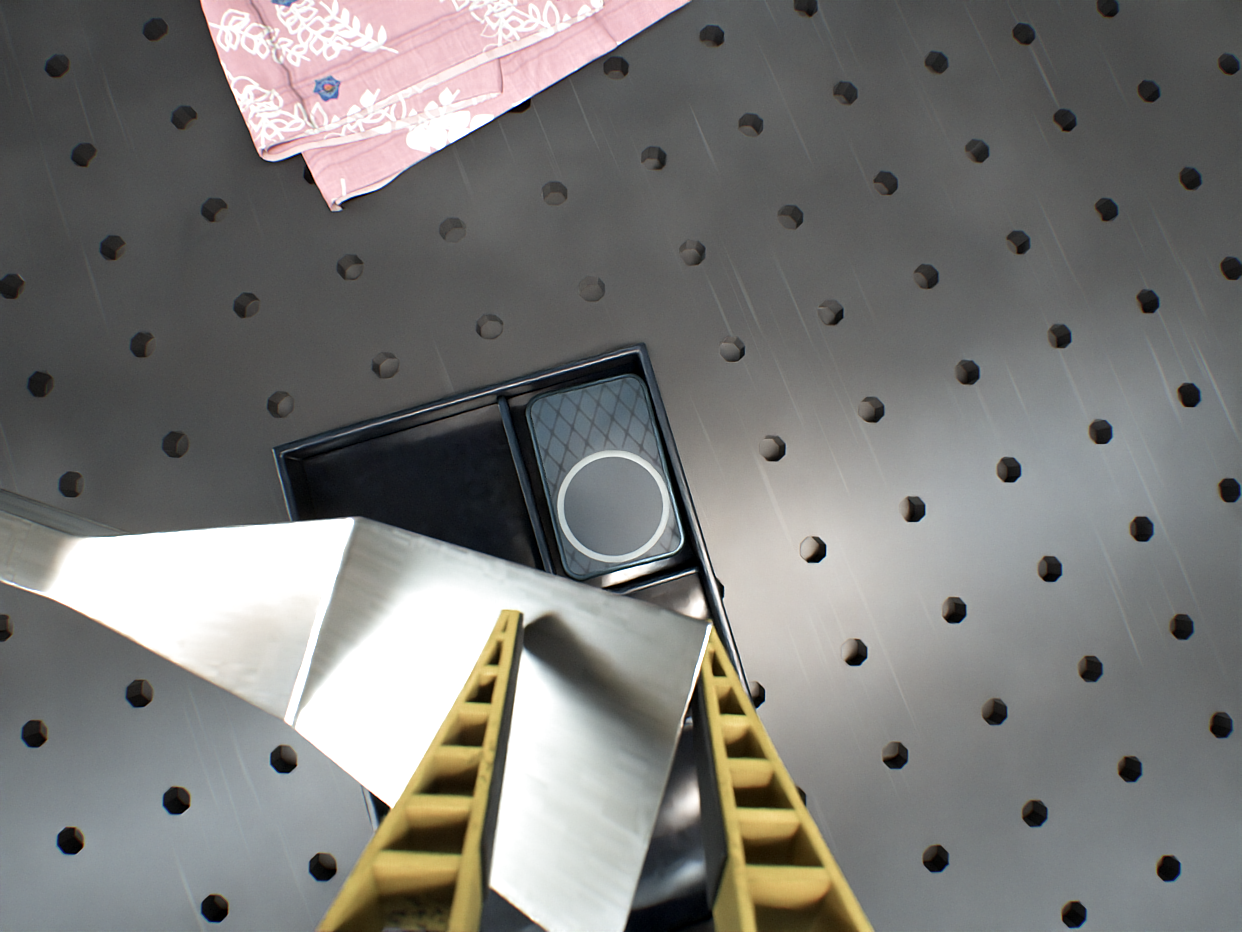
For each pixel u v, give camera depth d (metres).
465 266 0.347
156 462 0.333
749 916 0.108
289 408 0.350
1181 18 0.373
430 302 0.345
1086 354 0.354
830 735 0.333
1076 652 0.341
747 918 0.107
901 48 0.365
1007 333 0.353
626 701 0.155
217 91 0.350
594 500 0.314
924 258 0.355
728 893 0.116
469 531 0.330
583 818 0.154
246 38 0.339
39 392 0.341
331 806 0.322
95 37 0.351
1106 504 0.348
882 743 0.334
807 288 0.352
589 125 0.355
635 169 0.354
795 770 0.331
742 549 0.339
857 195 0.357
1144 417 0.352
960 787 0.333
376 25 0.347
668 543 0.314
